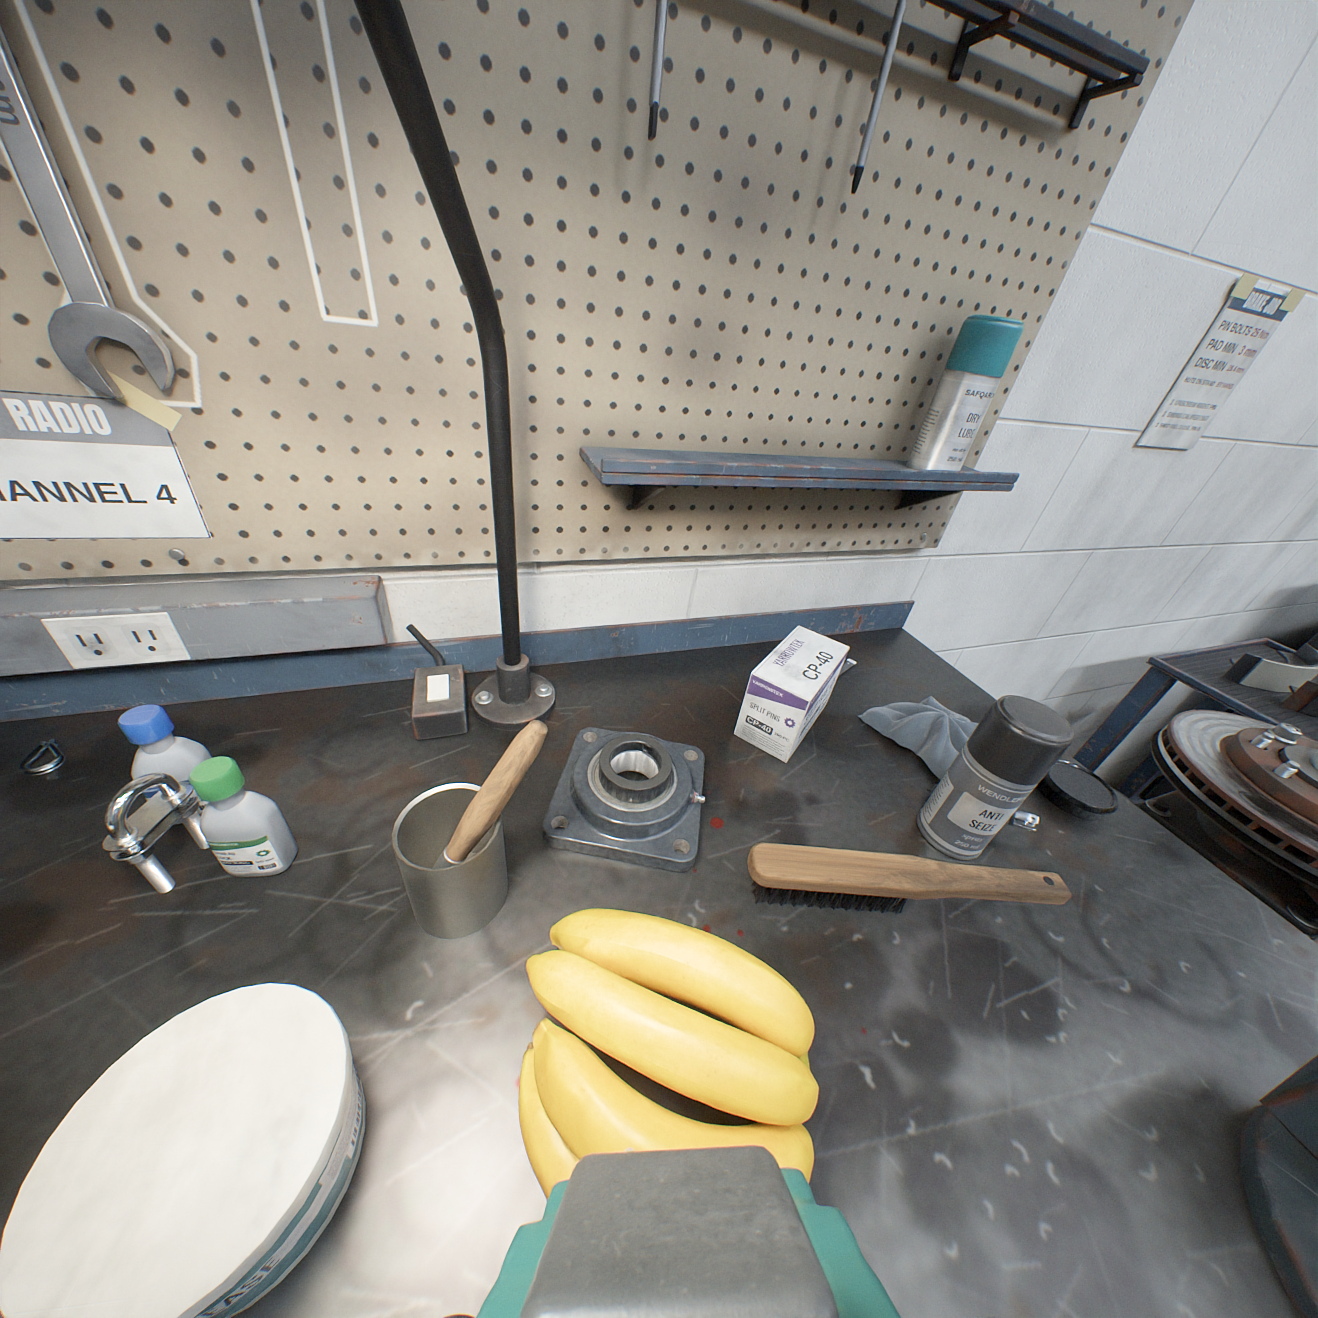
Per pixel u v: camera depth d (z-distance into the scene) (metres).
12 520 0.378
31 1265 0.175
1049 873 0.399
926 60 0.402
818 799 0.490
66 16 0.268
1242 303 0.681
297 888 0.362
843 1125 0.289
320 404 0.400
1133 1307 0.246
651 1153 0.075
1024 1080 0.318
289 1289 0.221
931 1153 0.284
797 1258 0.052
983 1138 0.292
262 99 0.305
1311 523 1.140
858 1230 0.256
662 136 0.376
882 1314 0.085
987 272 0.521
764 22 0.359
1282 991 0.387
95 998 0.296
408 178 0.344
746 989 0.264
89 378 0.333
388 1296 0.222
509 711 0.524
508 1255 0.106
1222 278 0.653
